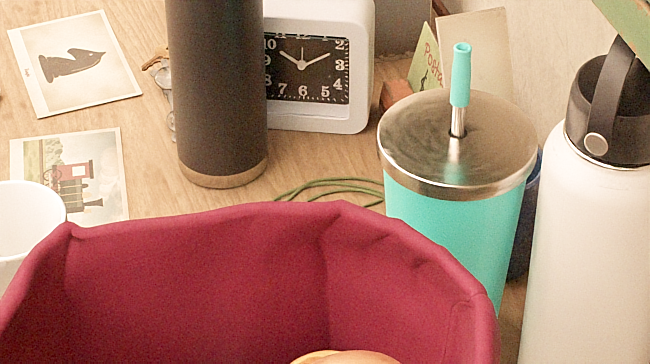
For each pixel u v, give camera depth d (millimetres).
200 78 1056
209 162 1106
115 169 1143
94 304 808
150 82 1236
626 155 807
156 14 1320
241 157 1108
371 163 1149
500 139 878
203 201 1113
